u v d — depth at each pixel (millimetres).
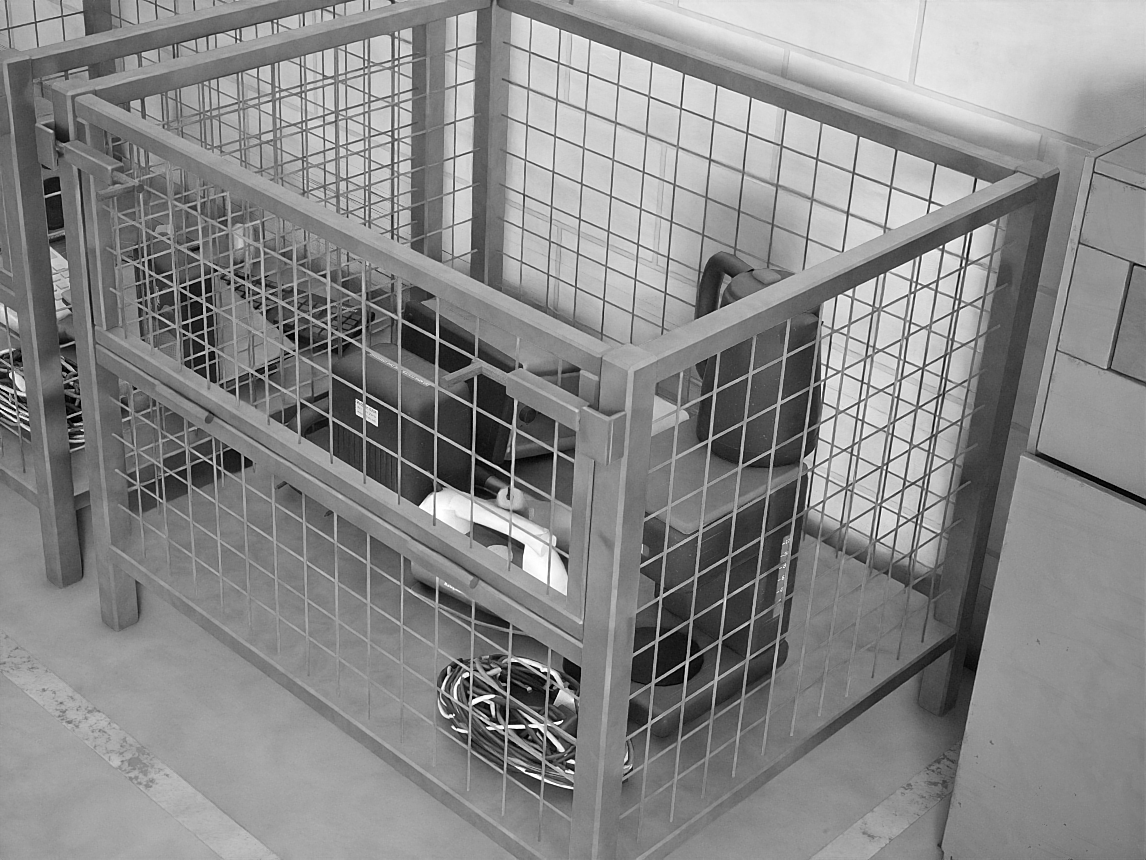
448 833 2310
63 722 2454
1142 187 1773
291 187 3410
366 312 2978
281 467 2182
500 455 2712
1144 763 1984
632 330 2747
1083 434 1914
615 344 2943
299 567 2529
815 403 2213
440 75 2868
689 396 2866
